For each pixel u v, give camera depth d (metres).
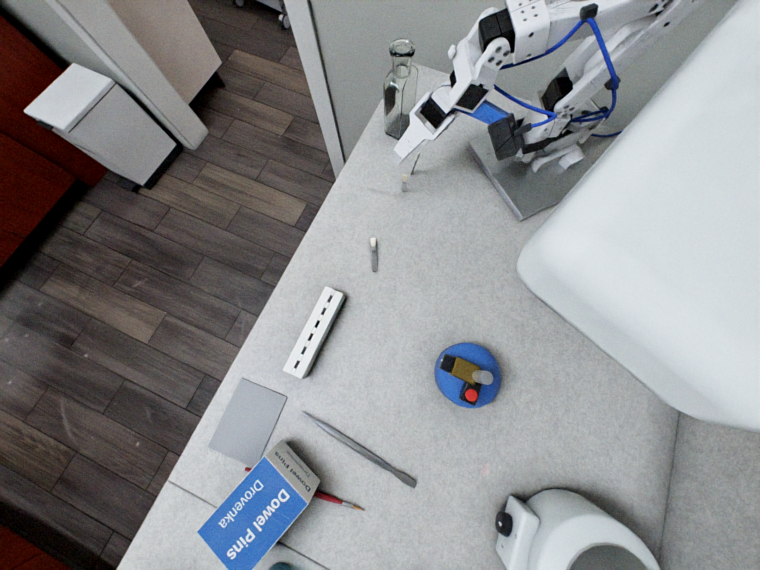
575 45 0.484
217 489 0.363
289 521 0.307
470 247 0.456
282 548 0.346
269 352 0.410
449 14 0.518
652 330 0.059
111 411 1.207
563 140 0.428
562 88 0.352
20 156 1.198
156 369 1.255
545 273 0.070
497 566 0.343
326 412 0.388
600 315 0.065
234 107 1.656
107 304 1.333
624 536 0.287
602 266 0.060
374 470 0.370
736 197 0.063
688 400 0.064
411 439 0.380
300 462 0.358
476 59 0.306
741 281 0.058
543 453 0.376
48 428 1.188
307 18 0.623
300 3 0.599
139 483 1.135
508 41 0.281
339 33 0.636
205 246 1.416
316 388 0.397
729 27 0.083
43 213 1.336
